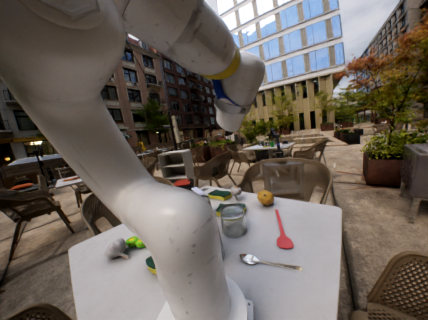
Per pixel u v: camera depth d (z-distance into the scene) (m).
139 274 0.332
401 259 0.361
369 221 1.271
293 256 0.332
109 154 0.184
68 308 0.806
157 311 0.245
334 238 0.364
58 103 0.117
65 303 0.839
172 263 0.122
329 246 0.341
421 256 0.334
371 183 1.942
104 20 0.074
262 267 0.316
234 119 0.298
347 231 1.204
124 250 0.406
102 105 0.177
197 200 0.143
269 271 0.303
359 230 1.187
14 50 0.058
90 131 0.166
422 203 1.360
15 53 0.060
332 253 0.320
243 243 0.402
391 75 1.559
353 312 0.379
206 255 0.136
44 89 0.091
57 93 0.098
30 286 0.969
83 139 0.163
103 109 0.179
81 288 0.299
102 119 0.177
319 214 0.480
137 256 0.393
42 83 0.083
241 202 0.656
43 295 0.895
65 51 0.066
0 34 0.052
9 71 0.074
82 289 0.297
